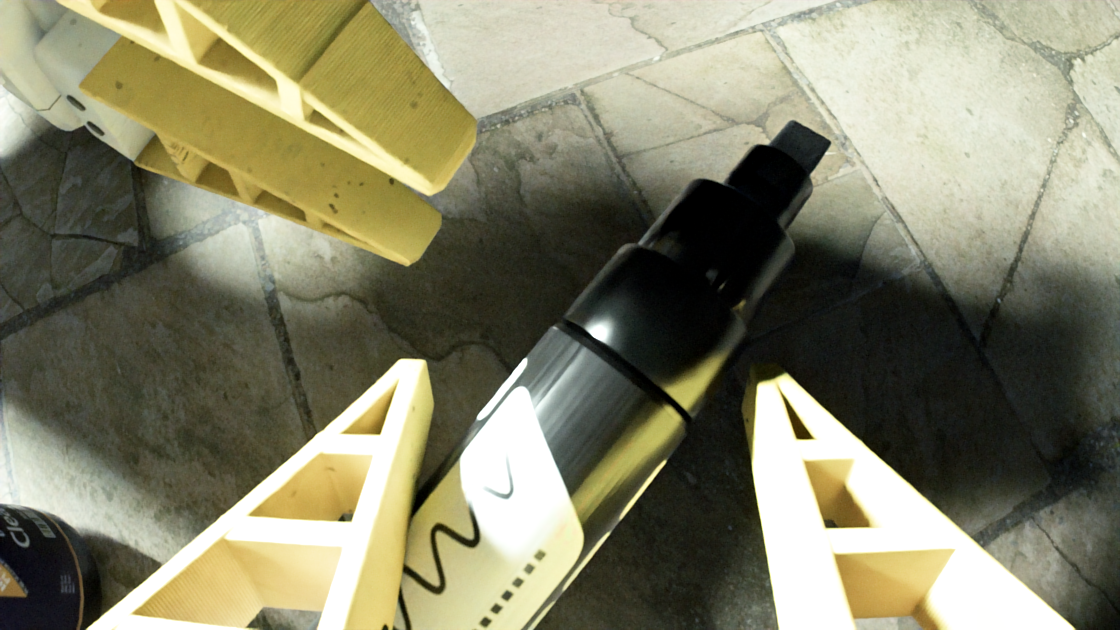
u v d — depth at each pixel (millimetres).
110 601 204
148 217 254
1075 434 216
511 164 258
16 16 104
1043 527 205
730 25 280
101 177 262
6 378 232
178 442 223
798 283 238
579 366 97
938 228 245
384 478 88
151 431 224
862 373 226
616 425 95
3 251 252
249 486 217
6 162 268
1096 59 275
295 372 231
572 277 241
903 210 248
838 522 97
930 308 234
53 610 174
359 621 74
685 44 277
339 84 75
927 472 214
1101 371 223
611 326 98
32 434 224
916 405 222
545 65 274
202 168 134
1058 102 265
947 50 275
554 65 274
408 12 287
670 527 210
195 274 245
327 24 74
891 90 267
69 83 110
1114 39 279
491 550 92
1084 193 249
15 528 174
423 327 235
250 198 126
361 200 118
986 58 274
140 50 112
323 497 95
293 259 246
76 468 220
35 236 254
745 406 110
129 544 211
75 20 109
